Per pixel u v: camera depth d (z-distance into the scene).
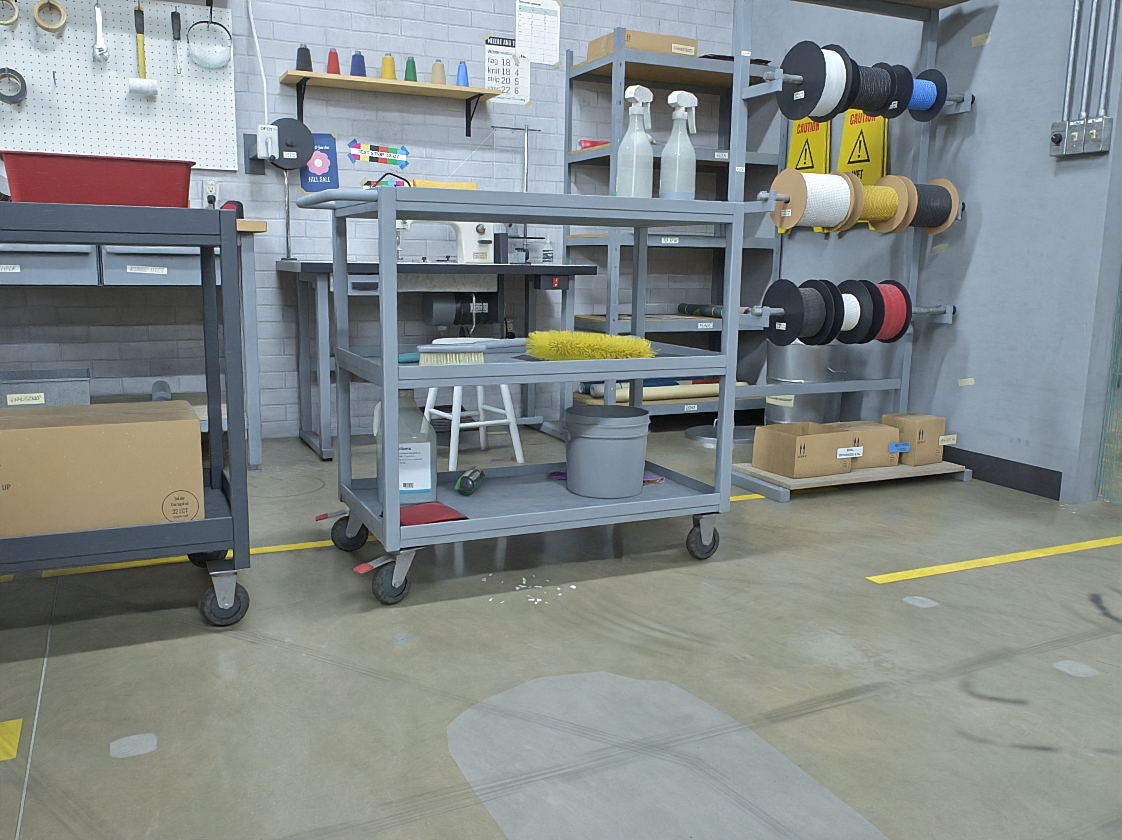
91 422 1.928
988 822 1.348
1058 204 3.156
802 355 3.880
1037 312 3.251
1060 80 3.124
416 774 1.450
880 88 3.165
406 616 2.087
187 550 1.921
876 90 3.164
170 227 1.808
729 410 2.426
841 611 2.158
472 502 2.442
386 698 1.698
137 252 3.132
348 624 2.036
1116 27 2.942
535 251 4.468
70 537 1.822
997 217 3.376
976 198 3.452
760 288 4.634
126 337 3.789
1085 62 3.011
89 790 1.392
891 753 1.535
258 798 1.379
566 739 1.562
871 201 3.240
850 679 1.806
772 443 3.292
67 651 1.875
